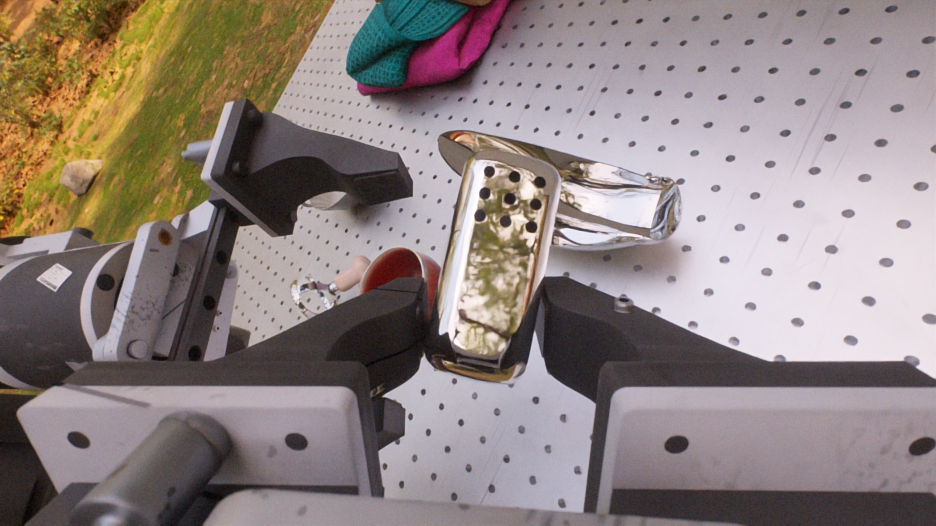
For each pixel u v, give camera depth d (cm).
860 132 26.5
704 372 5.4
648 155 33.9
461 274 10.0
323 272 52.5
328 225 55.4
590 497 6.4
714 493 5.2
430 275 36.3
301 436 5.1
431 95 52.6
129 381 5.6
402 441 37.6
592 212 29.1
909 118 25.4
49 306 13.6
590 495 6.4
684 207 31.0
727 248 28.5
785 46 30.9
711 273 28.5
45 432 5.3
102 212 394.9
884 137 25.8
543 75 43.3
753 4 33.3
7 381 14.9
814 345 24.3
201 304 15.3
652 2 38.8
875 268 24.0
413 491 35.3
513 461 31.6
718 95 32.4
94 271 13.8
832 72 28.6
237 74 316.1
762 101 31.0
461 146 27.5
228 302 17.9
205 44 394.9
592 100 38.8
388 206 50.5
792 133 28.7
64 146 628.2
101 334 13.5
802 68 29.7
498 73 47.2
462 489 33.0
